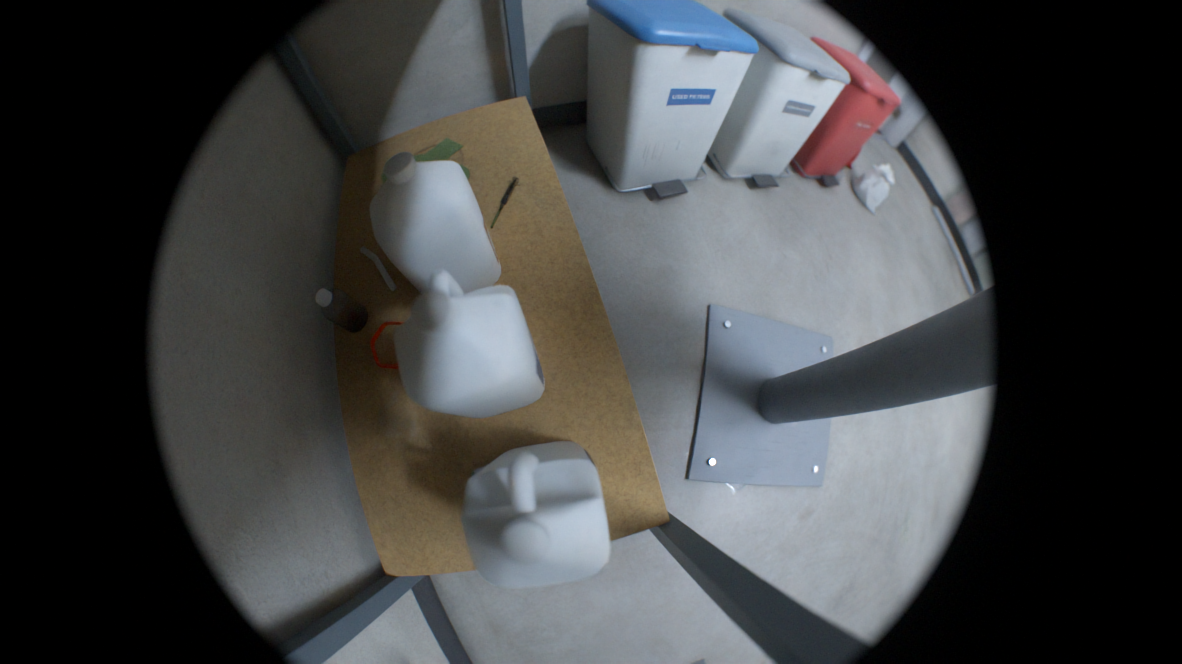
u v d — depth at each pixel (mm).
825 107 603
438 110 797
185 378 204
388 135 807
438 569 492
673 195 943
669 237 903
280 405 407
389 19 428
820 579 648
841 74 457
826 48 514
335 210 708
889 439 753
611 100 676
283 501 337
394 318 607
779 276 883
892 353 341
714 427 765
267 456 338
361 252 646
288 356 460
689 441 769
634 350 823
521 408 570
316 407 514
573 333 603
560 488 337
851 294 879
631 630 640
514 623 644
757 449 750
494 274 594
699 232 911
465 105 816
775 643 142
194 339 230
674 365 814
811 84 522
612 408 571
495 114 753
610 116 728
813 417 584
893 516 679
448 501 527
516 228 655
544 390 578
